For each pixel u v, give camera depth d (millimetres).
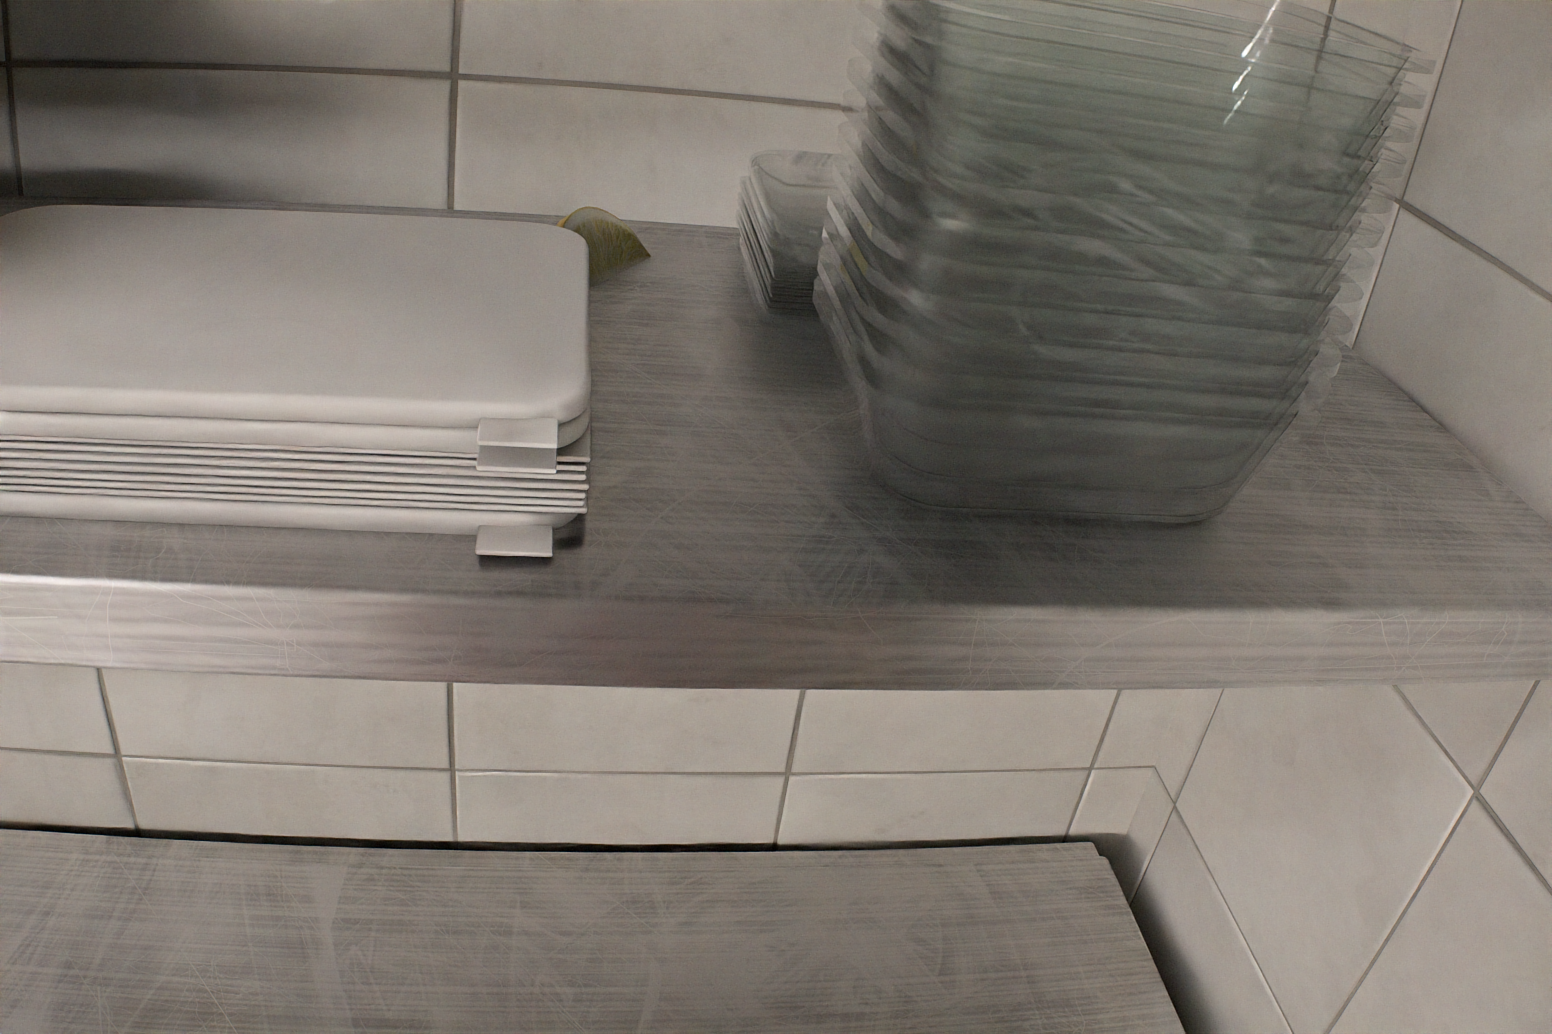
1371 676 373
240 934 645
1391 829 567
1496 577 389
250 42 499
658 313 477
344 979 633
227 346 322
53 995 585
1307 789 640
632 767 746
